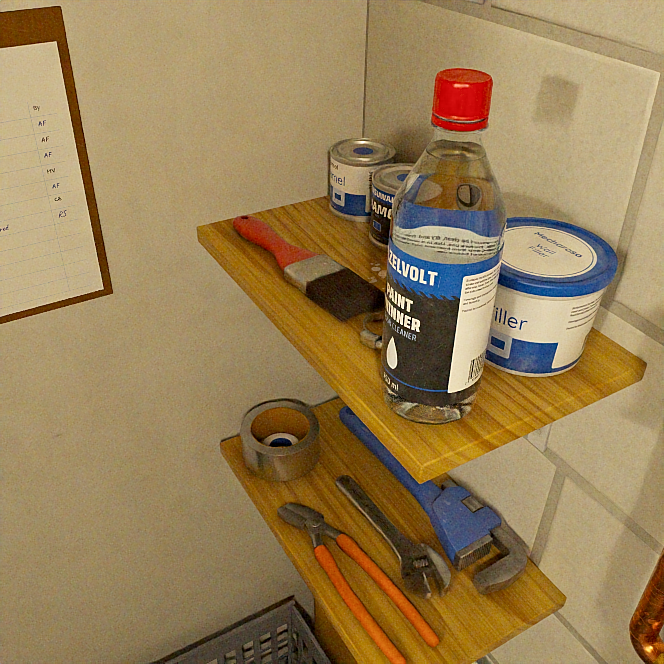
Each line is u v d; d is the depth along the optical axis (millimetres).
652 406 608
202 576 1170
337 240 769
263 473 922
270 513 883
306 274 678
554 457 744
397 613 771
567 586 783
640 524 659
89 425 899
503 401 557
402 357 505
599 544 717
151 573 1102
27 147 687
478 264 454
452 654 733
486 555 832
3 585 959
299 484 923
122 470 965
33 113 674
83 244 768
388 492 913
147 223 799
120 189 762
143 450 966
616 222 585
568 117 597
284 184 867
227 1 719
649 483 635
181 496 1049
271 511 886
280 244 731
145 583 1107
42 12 634
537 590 796
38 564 973
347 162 769
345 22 798
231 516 1131
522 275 536
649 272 571
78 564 1012
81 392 868
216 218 842
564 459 728
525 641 892
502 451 820
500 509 858
